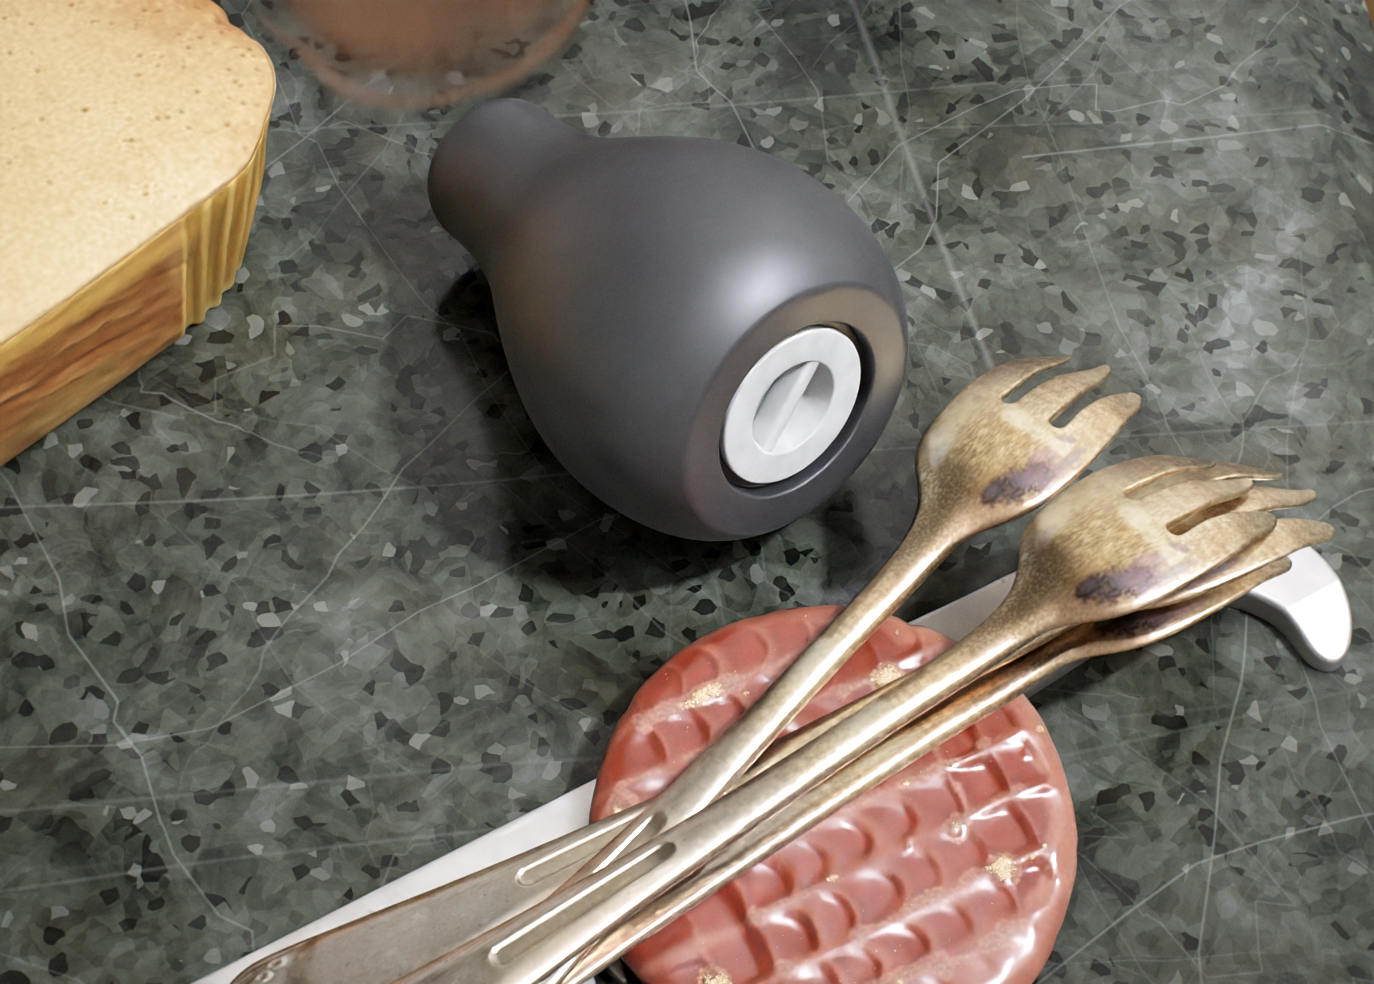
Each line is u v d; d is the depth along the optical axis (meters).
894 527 0.440
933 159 0.484
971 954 0.387
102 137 0.434
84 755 0.410
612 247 0.401
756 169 0.409
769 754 0.398
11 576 0.427
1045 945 0.390
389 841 0.404
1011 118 0.490
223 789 0.408
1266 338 0.465
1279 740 0.421
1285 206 0.481
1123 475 0.408
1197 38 0.503
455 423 0.447
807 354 0.406
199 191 0.431
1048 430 0.416
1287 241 0.477
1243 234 0.477
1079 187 0.482
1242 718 0.423
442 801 0.408
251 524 0.434
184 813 0.405
